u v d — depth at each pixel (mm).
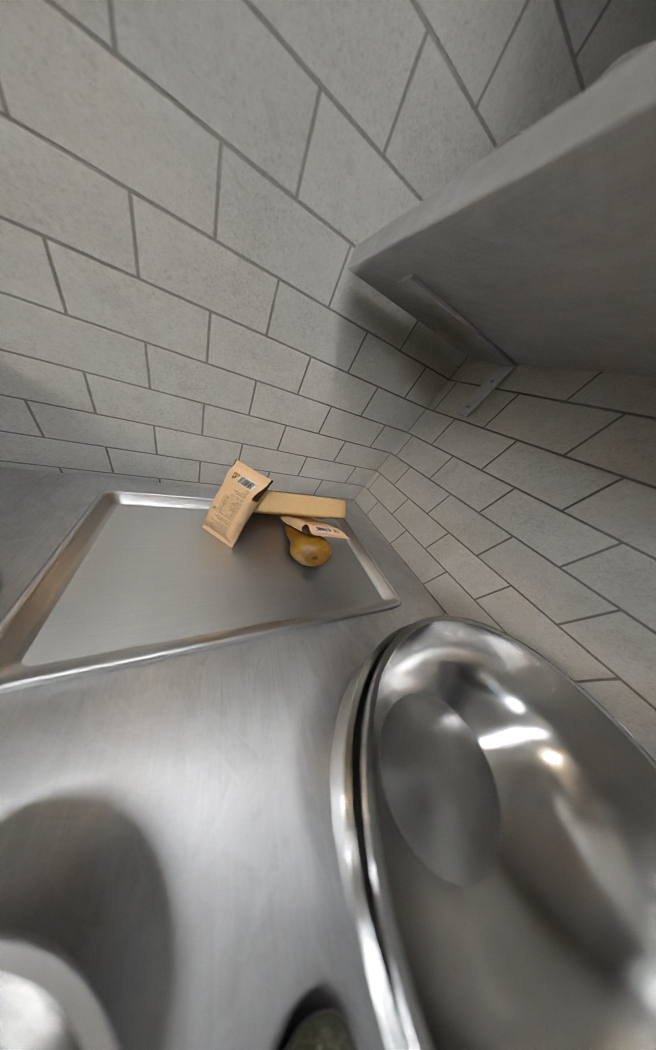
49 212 216
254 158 220
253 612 294
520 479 352
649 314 174
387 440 568
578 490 296
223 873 150
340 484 661
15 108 178
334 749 174
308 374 393
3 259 229
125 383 337
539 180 120
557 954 144
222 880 148
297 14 177
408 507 540
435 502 478
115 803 158
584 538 288
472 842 184
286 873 158
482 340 321
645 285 153
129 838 150
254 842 164
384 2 181
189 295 282
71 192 210
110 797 159
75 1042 97
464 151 249
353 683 211
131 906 133
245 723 214
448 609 434
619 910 157
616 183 109
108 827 150
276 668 261
